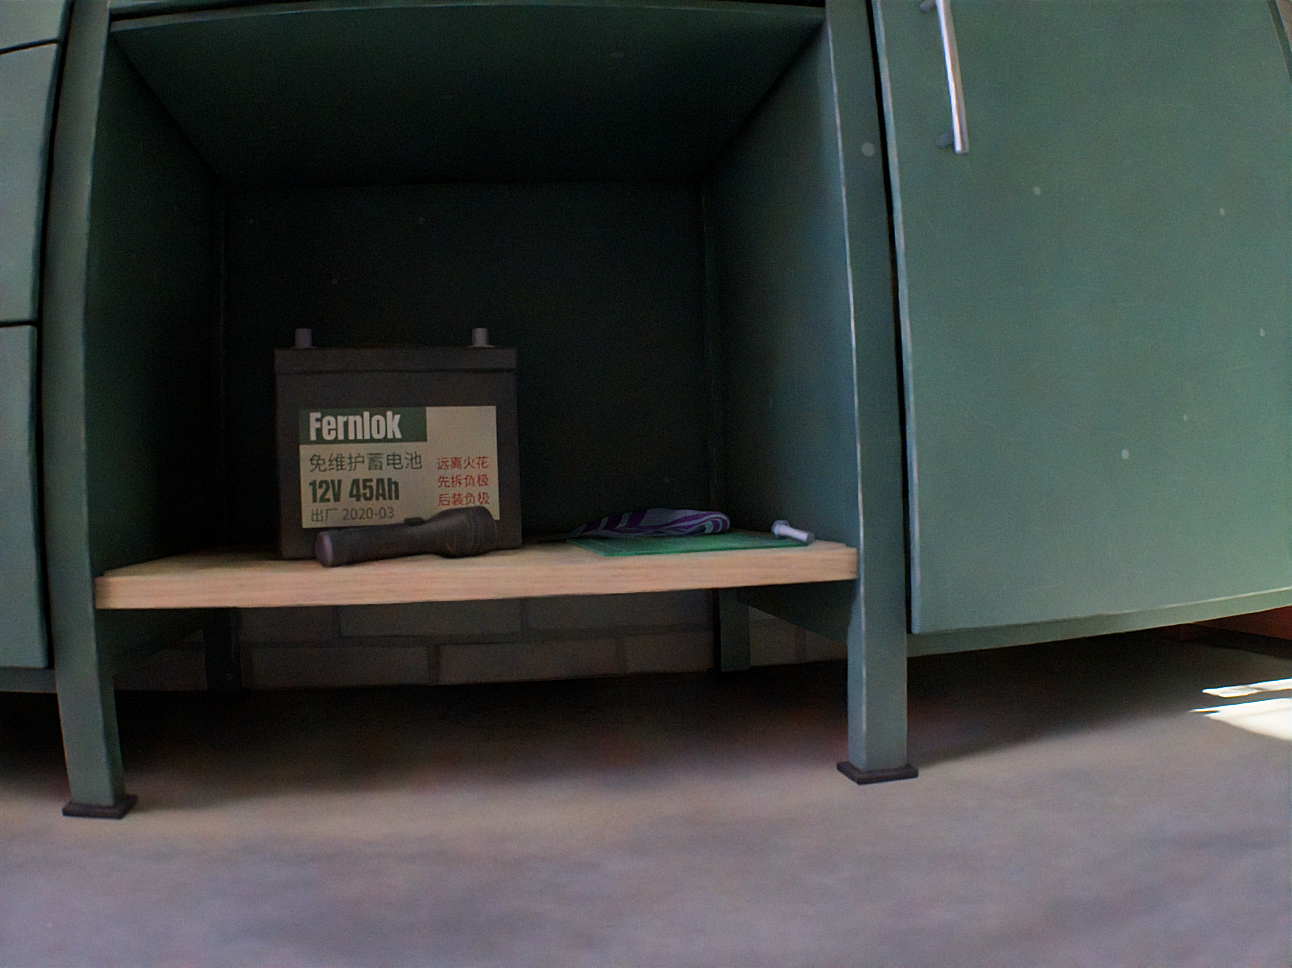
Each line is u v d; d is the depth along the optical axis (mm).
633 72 1019
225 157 1193
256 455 1345
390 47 920
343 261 1365
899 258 875
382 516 1016
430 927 599
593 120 1162
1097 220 898
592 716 1195
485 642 1423
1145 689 1120
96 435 819
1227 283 920
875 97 887
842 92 883
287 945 561
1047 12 897
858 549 882
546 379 1401
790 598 1134
